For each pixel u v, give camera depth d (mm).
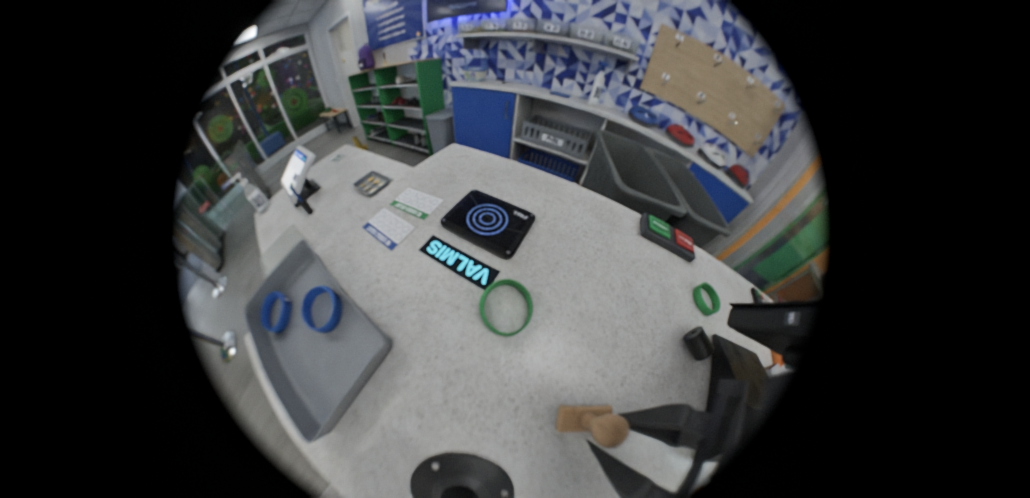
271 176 1919
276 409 77
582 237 295
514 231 278
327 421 83
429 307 211
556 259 266
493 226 281
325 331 159
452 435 123
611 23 650
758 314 75
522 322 209
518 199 340
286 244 392
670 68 655
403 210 306
